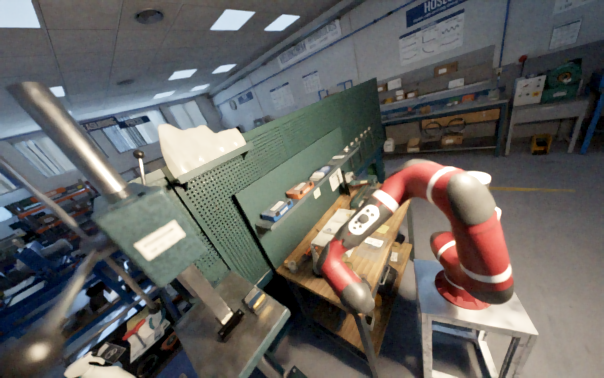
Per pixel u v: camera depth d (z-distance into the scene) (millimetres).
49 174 5013
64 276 1990
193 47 3362
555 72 2410
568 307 1298
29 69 2364
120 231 357
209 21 2730
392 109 4068
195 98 7504
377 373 1202
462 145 3362
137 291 520
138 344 931
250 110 6840
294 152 1369
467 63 3074
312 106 1487
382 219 578
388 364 1331
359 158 2188
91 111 4852
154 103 6384
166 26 2489
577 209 1878
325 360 1462
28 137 4728
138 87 4347
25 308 1784
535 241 1740
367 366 1357
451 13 2910
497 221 443
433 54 3262
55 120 483
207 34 3076
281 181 1215
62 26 1894
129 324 1117
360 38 3767
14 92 444
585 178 2166
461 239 478
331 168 1448
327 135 1570
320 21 4030
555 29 2463
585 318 1229
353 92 1975
